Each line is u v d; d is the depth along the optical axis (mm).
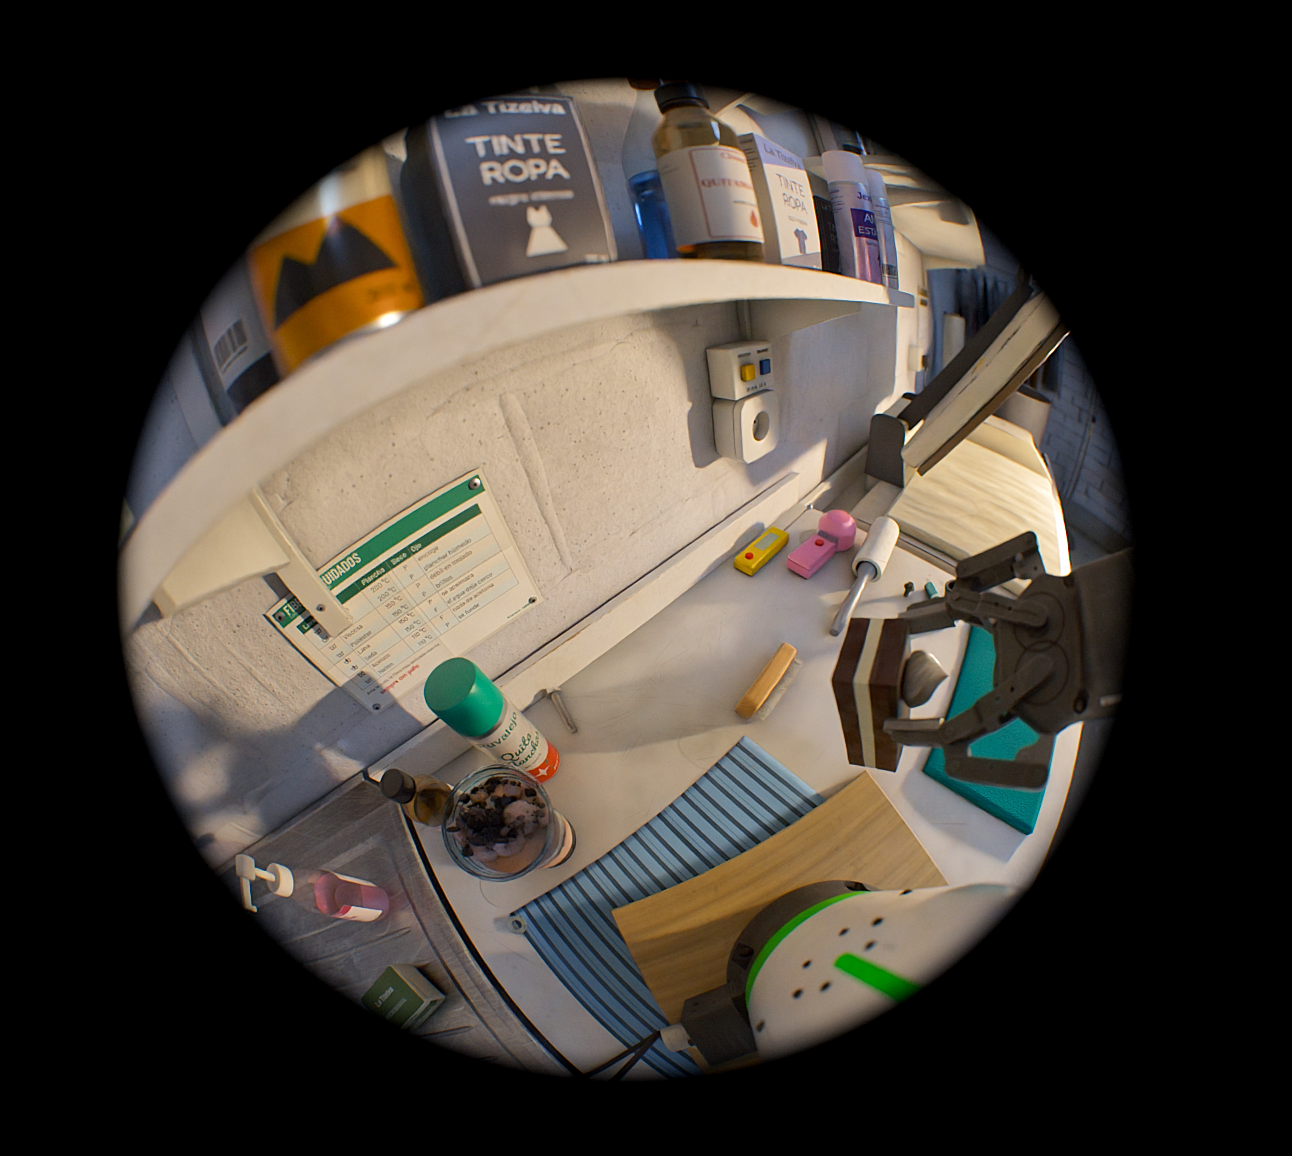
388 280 66
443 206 65
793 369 455
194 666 147
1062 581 88
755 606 457
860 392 639
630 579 444
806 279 140
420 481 243
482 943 206
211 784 164
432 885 254
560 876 261
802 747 311
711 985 154
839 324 479
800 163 111
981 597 134
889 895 100
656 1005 150
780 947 118
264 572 147
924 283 693
